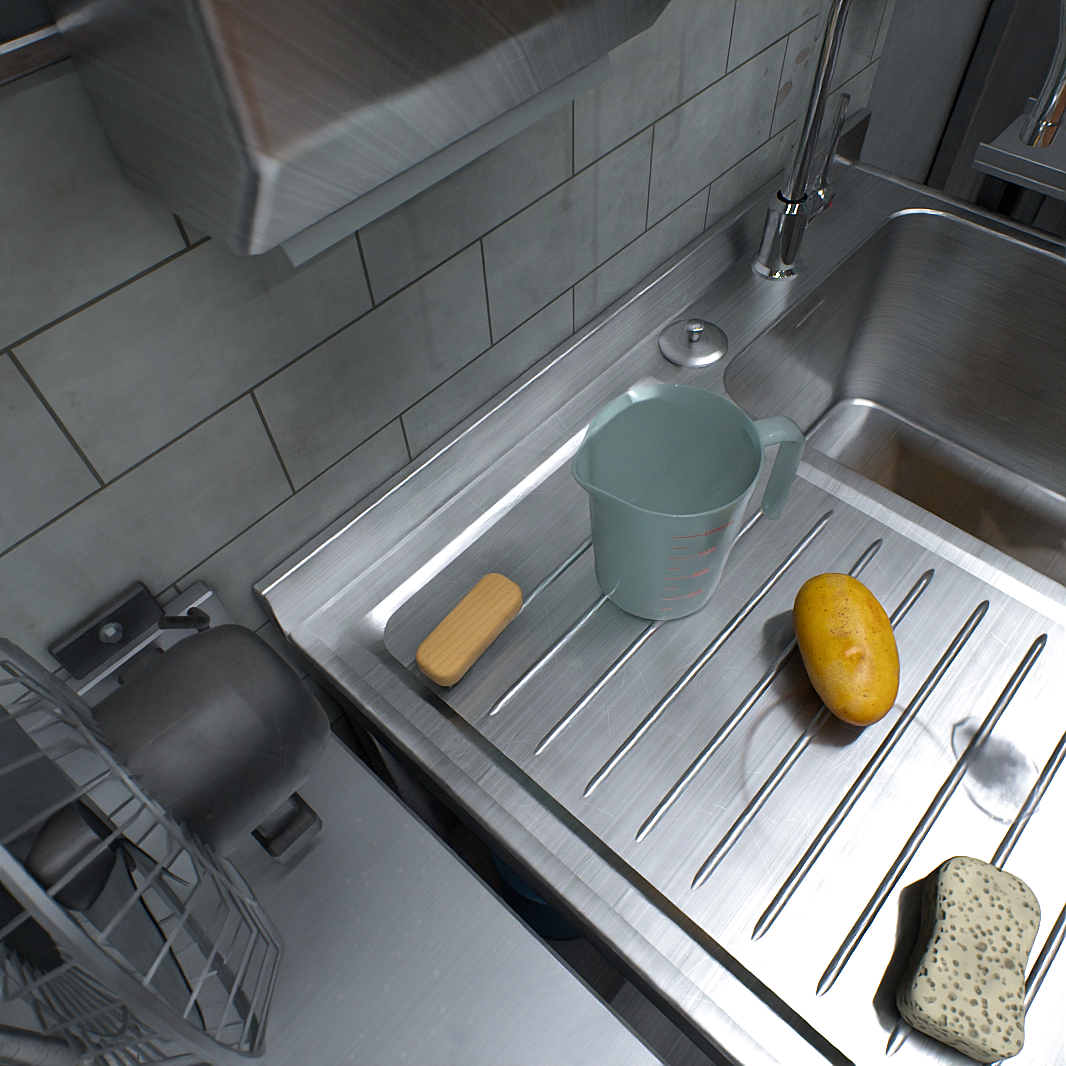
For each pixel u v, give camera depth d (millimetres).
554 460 748
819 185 865
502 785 572
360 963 500
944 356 1045
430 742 592
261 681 368
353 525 638
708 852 547
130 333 430
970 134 1239
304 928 513
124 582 516
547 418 775
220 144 291
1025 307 942
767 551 686
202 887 302
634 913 521
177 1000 347
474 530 706
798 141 779
